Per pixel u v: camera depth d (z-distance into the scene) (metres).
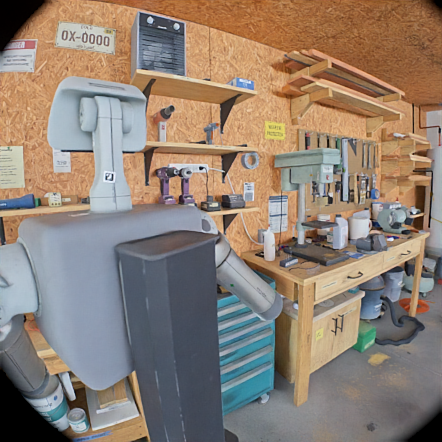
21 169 1.065
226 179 1.685
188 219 0.469
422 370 1.616
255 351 1.342
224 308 1.187
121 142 0.415
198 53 1.489
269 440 1.216
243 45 1.656
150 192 1.420
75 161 1.198
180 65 1.267
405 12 1.248
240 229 1.786
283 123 1.909
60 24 1.066
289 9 1.335
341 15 1.366
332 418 1.330
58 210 0.976
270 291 0.715
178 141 1.481
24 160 1.071
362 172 2.519
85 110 0.376
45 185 1.133
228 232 1.733
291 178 1.730
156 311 0.301
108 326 0.342
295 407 1.437
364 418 1.298
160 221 0.415
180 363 0.322
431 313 2.378
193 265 0.336
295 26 1.512
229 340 1.236
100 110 0.386
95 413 0.862
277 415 1.385
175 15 1.366
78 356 0.304
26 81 1.029
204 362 0.365
